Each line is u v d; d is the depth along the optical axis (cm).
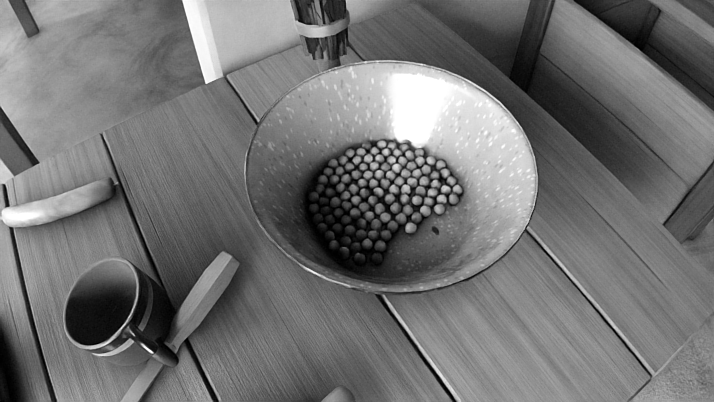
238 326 50.6
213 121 66.7
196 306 48.7
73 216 58.3
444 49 74.8
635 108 84.4
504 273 53.7
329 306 51.8
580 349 48.5
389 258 54.5
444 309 51.5
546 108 106.3
